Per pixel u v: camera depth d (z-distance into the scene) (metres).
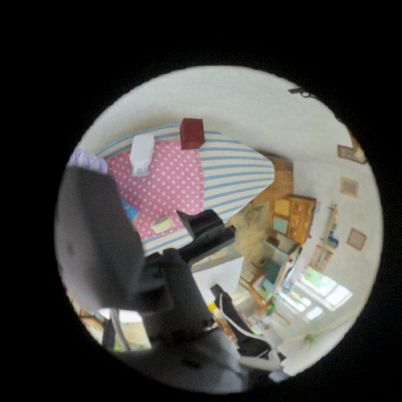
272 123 0.259
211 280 0.453
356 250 0.603
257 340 0.149
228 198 0.336
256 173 0.355
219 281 0.486
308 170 1.114
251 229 1.808
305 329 1.654
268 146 0.641
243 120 0.265
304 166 1.142
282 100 0.090
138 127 0.152
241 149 0.288
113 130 0.088
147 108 0.090
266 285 2.278
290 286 1.730
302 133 0.270
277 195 1.016
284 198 1.470
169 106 0.120
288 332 2.545
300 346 1.176
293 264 1.825
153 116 0.136
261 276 1.816
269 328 4.013
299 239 1.460
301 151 0.616
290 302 2.551
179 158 0.218
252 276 2.574
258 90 0.076
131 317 0.291
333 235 1.049
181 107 0.142
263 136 0.434
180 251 0.086
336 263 1.019
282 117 0.190
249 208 1.605
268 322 4.085
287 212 1.513
